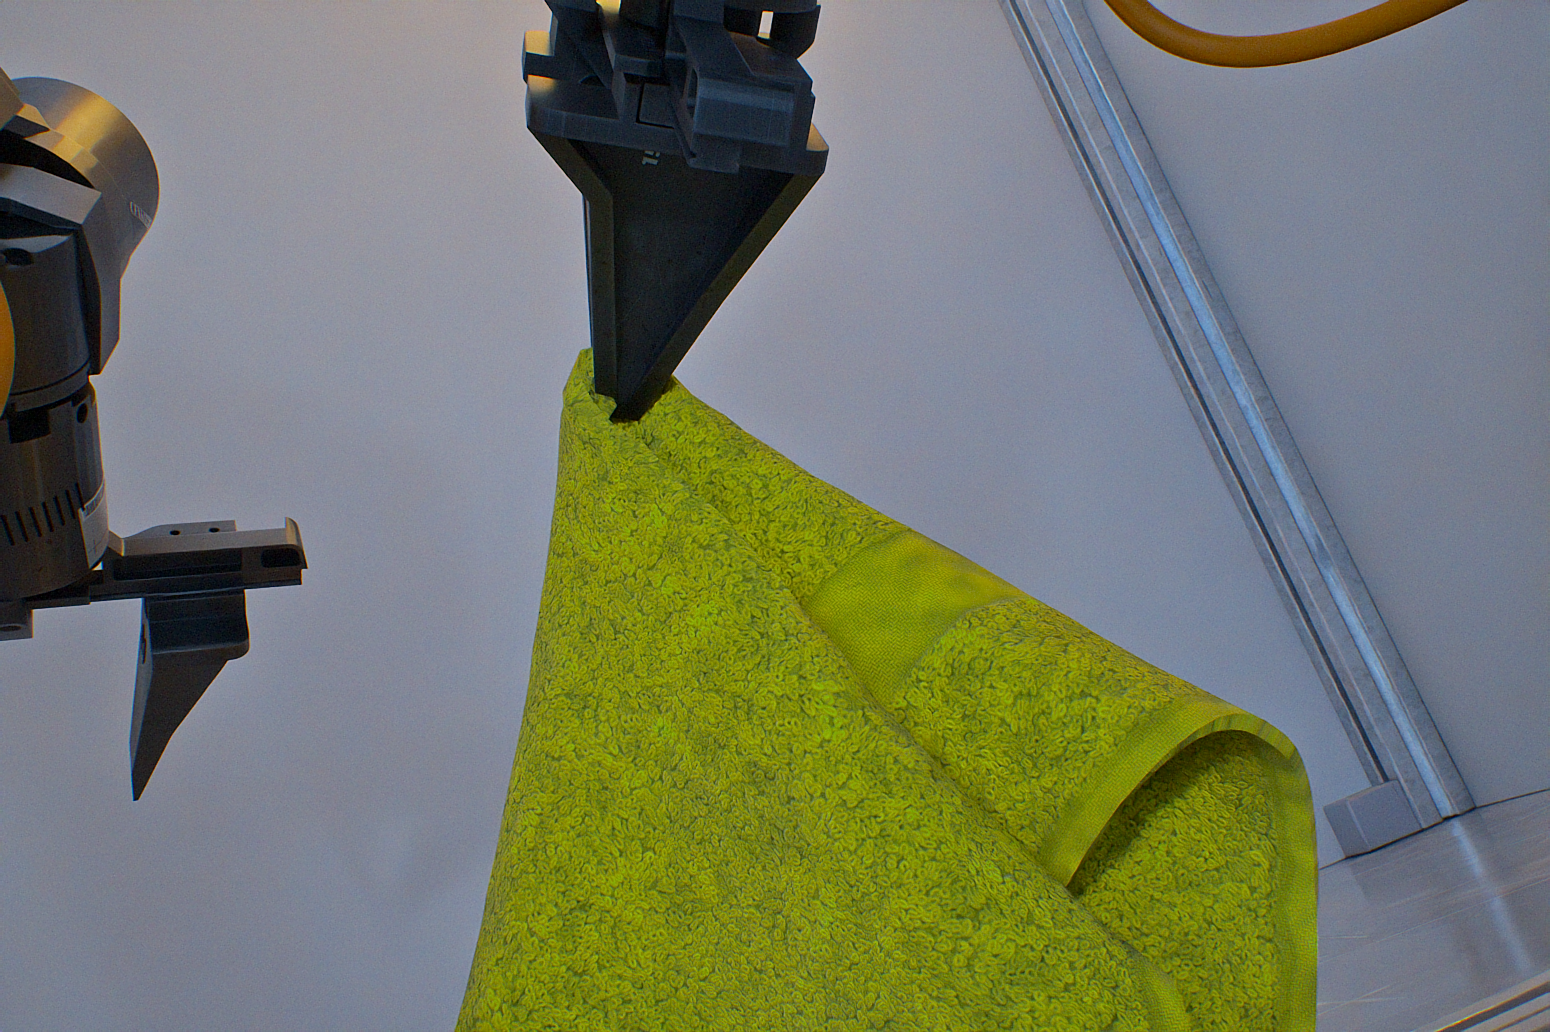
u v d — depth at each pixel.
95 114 0.562
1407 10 0.424
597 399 0.415
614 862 0.392
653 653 0.391
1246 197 1.195
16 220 0.507
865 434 1.241
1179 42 0.451
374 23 1.281
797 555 0.396
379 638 1.157
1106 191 1.288
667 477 0.396
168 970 1.084
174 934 1.090
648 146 0.359
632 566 0.396
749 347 1.249
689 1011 0.386
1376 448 1.150
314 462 1.184
